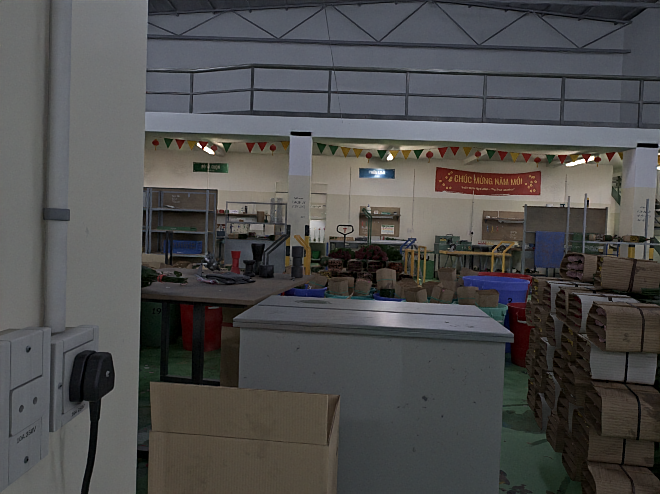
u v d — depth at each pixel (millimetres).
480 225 12146
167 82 15996
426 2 15444
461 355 1538
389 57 15907
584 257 2165
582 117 15904
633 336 1411
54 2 479
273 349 1602
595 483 1454
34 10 468
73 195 552
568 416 1775
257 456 1091
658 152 9012
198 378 2116
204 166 12163
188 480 1110
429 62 15900
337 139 8849
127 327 716
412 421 1559
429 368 1549
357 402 1577
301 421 1071
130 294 723
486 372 1531
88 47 574
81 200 570
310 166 8711
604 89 15872
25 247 468
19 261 459
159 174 12184
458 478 1548
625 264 1800
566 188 12101
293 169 8711
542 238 9200
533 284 2485
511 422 2760
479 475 1541
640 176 8658
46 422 443
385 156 11265
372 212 12137
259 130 8697
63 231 492
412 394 1557
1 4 422
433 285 4411
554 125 8736
